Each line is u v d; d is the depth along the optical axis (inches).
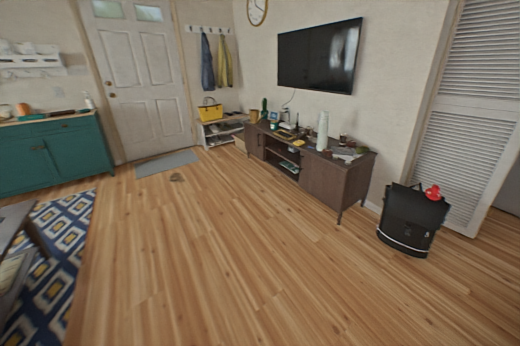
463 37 47.04
